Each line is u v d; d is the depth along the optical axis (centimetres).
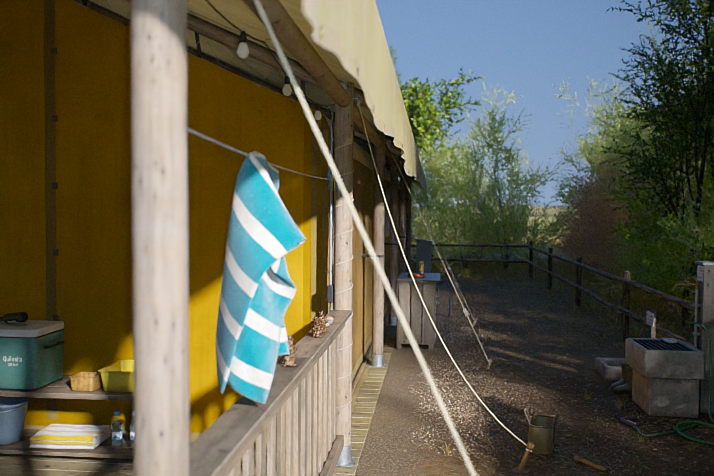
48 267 452.0
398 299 768.6
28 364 406.3
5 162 453.1
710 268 529.7
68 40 446.2
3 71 450.3
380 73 241.4
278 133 433.7
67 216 450.2
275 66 424.8
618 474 406.7
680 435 478.7
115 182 445.9
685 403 519.9
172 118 134.8
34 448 412.9
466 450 444.3
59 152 449.2
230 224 206.5
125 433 441.3
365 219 716.5
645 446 456.4
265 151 435.0
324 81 328.8
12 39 448.9
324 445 374.3
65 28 446.2
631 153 1050.0
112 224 447.2
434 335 766.4
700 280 536.3
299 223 434.7
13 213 453.8
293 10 276.6
